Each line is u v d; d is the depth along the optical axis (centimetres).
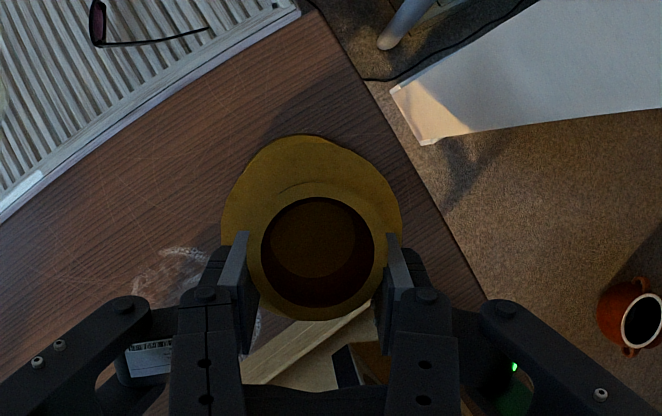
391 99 100.7
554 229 109.7
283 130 31.0
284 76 30.5
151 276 31.3
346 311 12.5
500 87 54.0
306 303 12.5
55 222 29.9
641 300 111.7
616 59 32.5
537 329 9.7
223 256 13.5
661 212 113.3
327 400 7.8
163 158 30.3
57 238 30.1
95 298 31.1
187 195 30.9
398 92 94.4
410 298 10.8
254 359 31.5
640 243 113.7
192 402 6.7
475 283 34.2
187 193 30.8
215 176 30.9
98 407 8.4
